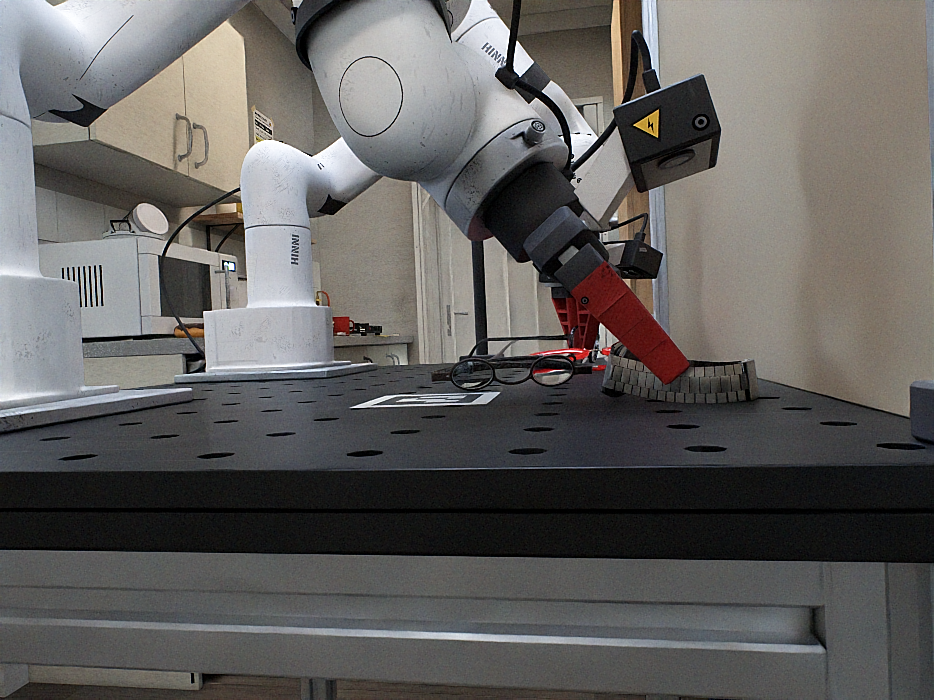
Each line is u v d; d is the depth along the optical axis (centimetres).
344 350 290.0
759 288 46.6
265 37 343.2
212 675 181.7
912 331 24.8
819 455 19.1
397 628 21.5
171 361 172.9
